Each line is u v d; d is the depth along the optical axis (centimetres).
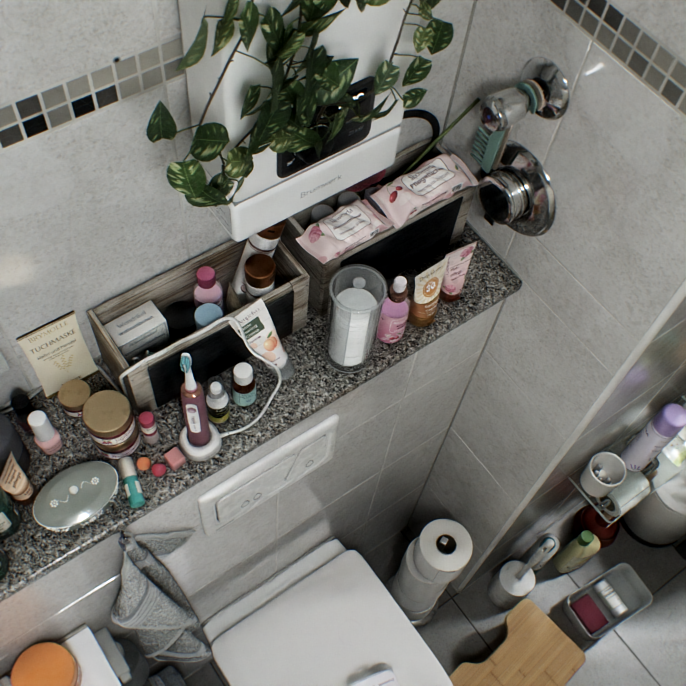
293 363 122.6
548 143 112.4
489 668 203.9
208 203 80.0
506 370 150.7
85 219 97.8
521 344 142.3
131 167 95.8
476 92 119.7
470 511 196.1
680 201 98.3
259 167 92.6
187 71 86.7
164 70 88.0
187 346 109.6
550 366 138.2
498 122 103.8
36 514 105.7
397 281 114.5
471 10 111.8
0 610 112.2
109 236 102.6
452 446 186.6
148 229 106.0
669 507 219.4
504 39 109.7
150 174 98.6
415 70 86.8
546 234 122.2
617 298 116.0
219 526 136.0
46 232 95.5
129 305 113.2
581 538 213.7
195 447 112.7
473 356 153.7
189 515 127.9
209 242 116.0
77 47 79.3
